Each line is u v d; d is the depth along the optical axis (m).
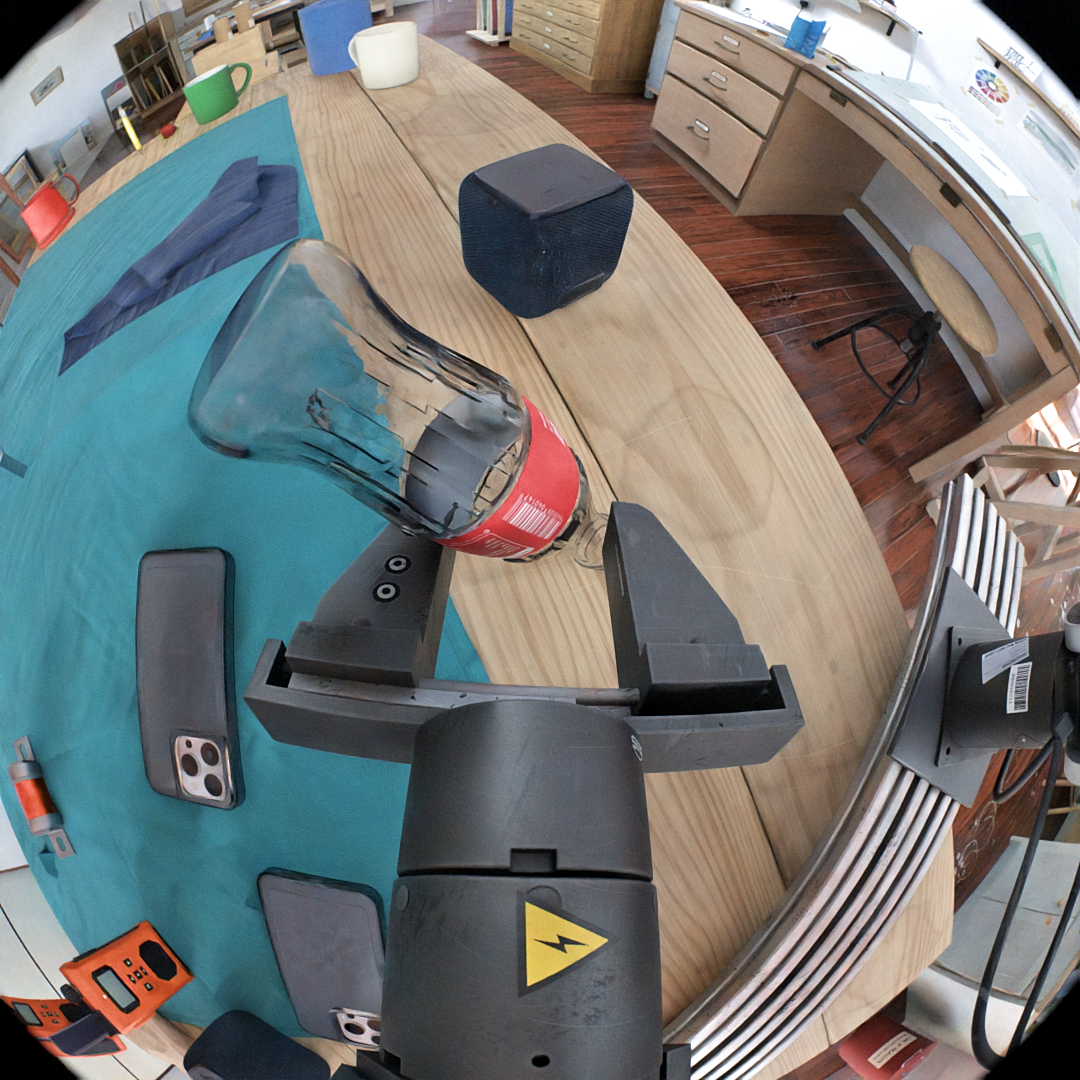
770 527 0.260
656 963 0.063
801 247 1.332
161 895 0.180
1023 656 0.148
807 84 0.664
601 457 0.265
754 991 0.166
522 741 0.089
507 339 0.280
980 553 0.240
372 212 0.308
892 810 0.191
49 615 0.218
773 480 0.267
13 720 0.191
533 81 1.580
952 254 1.043
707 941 0.199
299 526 0.246
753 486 0.265
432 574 0.145
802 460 0.272
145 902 0.174
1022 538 1.120
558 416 0.269
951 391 1.239
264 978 0.172
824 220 1.408
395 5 2.311
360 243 0.299
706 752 0.116
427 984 0.053
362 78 0.362
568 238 0.216
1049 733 0.111
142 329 0.277
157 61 1.386
